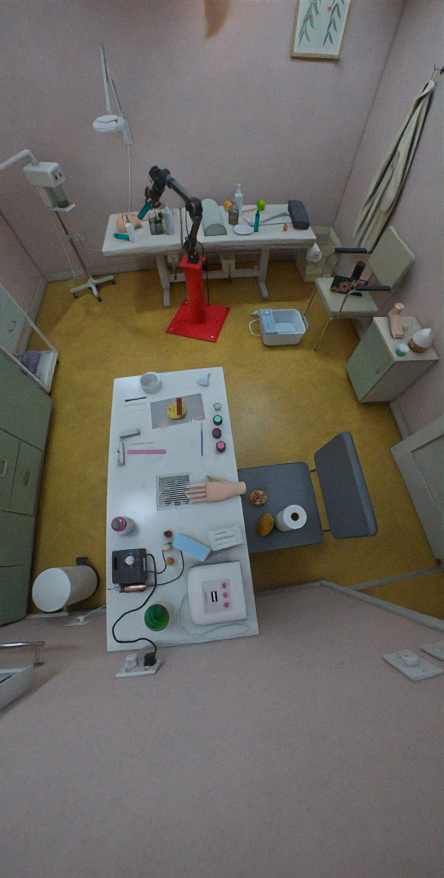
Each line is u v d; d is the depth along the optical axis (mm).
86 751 370
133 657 673
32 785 309
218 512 999
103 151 1739
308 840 220
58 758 357
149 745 377
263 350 2267
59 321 2395
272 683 527
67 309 2460
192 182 2016
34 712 483
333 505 1096
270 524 1210
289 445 1933
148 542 952
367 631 719
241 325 2379
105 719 452
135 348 2259
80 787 304
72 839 239
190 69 1417
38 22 1167
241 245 1944
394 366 1572
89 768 336
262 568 1617
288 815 247
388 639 640
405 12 1237
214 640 835
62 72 1349
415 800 239
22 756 363
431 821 216
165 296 2453
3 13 1120
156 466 1062
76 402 2044
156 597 882
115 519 890
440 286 1429
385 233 1671
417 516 1747
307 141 1823
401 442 1788
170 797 283
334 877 188
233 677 576
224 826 243
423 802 235
